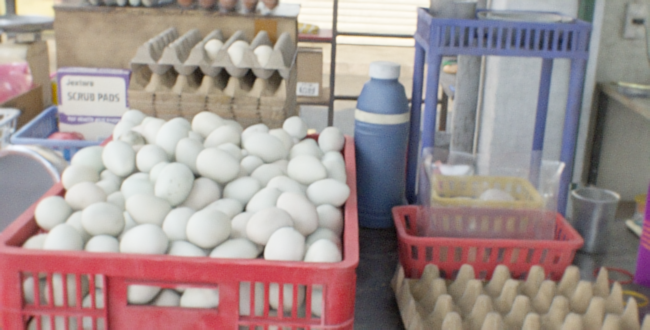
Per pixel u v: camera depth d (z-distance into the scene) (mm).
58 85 1768
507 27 1275
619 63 2910
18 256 929
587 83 2787
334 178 1184
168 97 1553
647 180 3031
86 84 1770
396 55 8590
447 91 3306
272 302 968
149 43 1569
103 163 1203
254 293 949
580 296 1131
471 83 2967
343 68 8071
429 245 1208
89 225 980
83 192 1055
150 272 935
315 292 983
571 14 2723
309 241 1042
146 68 1659
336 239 1050
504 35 1324
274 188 1086
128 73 1767
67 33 1840
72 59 1856
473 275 1172
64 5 1825
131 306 952
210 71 1545
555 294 1131
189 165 1180
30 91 1920
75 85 1769
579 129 2832
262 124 1564
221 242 981
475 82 2971
